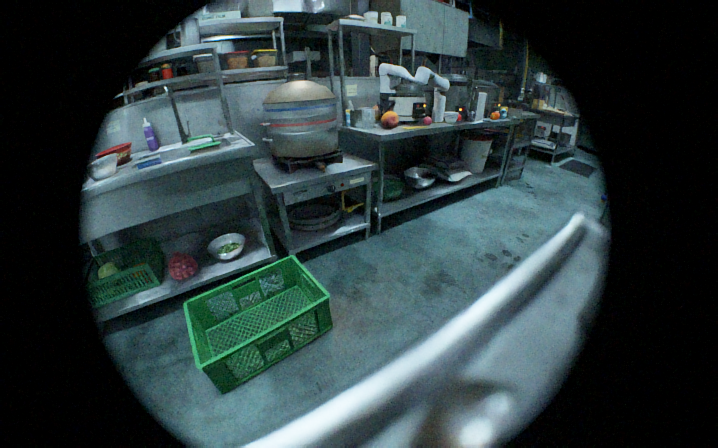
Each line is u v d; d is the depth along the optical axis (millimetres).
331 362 1048
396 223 2075
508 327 214
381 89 1691
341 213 1943
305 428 128
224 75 1506
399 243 1816
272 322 1247
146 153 1265
